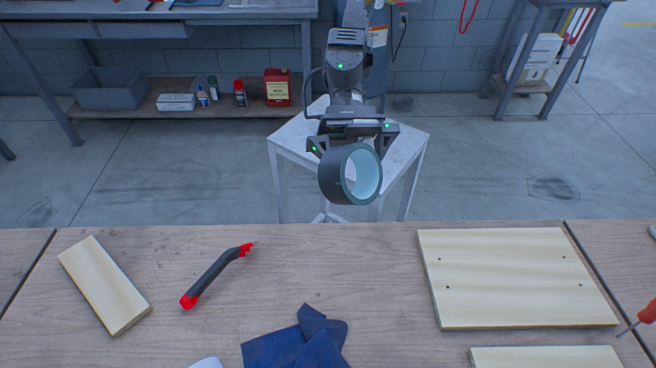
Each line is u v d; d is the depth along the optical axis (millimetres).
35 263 825
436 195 2149
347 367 647
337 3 2078
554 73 3215
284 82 2299
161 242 856
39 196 2134
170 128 2617
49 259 823
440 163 2353
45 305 744
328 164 517
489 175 2274
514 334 704
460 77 2882
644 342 696
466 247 827
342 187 497
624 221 907
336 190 510
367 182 567
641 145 2491
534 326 705
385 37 2139
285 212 1395
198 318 725
